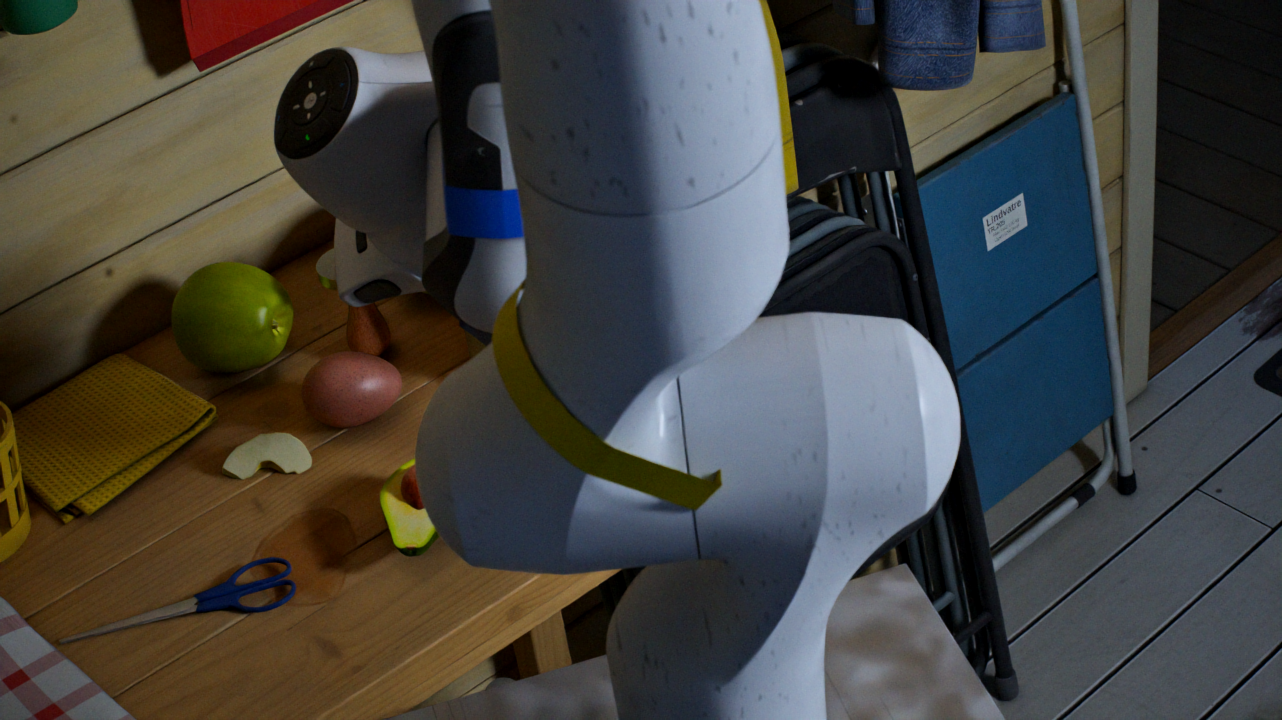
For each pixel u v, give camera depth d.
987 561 2.322
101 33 1.543
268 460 1.507
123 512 1.492
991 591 2.340
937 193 2.282
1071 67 2.400
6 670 1.349
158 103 1.607
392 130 1.115
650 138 0.737
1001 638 2.372
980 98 2.359
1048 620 2.524
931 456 0.895
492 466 0.885
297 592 1.395
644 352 0.816
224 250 1.710
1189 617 2.495
